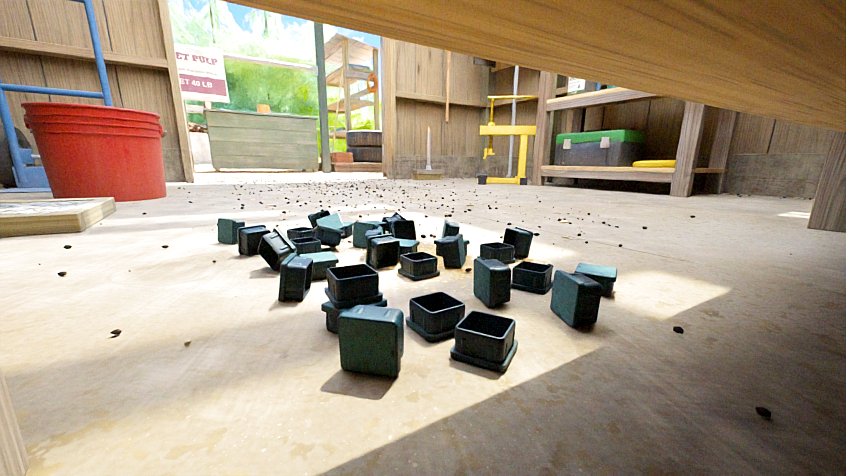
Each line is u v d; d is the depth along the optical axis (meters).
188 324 0.287
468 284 0.388
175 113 1.844
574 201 1.246
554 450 0.166
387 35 0.183
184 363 0.232
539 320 0.302
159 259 0.469
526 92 2.652
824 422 0.188
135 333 0.271
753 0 0.142
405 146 2.680
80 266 0.435
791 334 0.284
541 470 0.155
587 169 1.794
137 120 1.058
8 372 0.222
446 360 0.239
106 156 1.016
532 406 0.195
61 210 0.674
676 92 0.321
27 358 0.237
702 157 1.735
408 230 0.571
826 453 0.168
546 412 0.191
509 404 0.197
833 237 0.670
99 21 1.696
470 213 0.925
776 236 0.673
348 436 0.172
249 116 3.414
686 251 0.548
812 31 0.174
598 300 0.285
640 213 0.963
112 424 0.179
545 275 0.359
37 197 1.142
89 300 0.333
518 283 0.373
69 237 0.589
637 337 0.275
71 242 0.555
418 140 2.729
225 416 0.185
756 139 1.592
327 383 0.213
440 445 0.168
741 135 1.634
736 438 0.175
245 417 0.185
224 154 3.369
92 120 0.982
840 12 0.153
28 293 0.348
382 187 1.793
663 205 1.155
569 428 0.180
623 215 0.922
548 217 0.873
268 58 14.709
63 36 1.646
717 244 0.599
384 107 2.548
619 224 0.784
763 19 0.160
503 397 0.202
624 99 1.603
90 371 0.223
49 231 0.608
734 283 0.403
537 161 2.057
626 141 1.886
